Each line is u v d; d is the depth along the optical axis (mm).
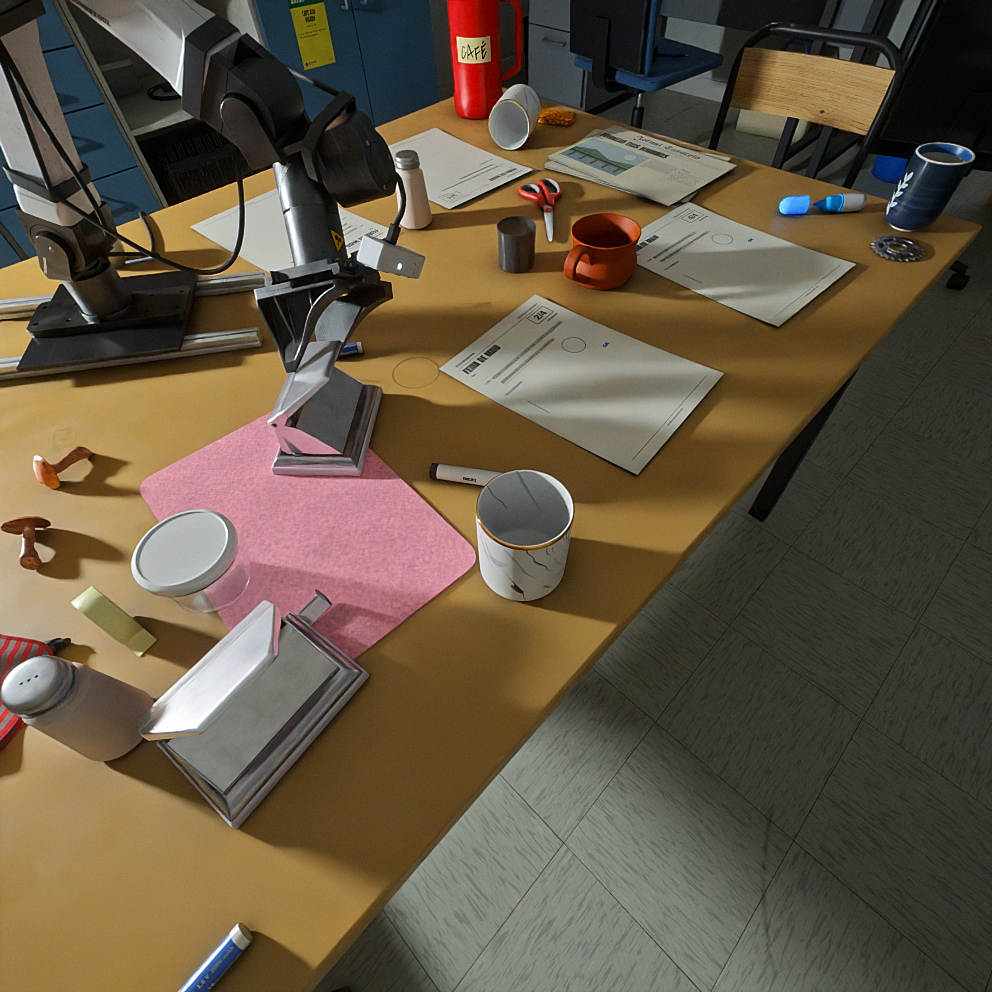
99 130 1891
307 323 576
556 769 1136
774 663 1254
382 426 677
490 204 1011
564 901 1007
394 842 414
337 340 603
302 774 444
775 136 2907
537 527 562
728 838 1057
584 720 1192
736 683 1229
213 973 364
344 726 465
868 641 1278
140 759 456
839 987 932
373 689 483
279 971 373
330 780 441
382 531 580
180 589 468
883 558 1406
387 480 622
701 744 1156
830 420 1699
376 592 537
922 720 1173
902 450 1618
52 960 383
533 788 1117
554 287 845
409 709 471
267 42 2096
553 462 633
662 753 1148
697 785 1111
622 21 2115
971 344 1885
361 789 436
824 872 1022
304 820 425
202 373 749
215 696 378
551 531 551
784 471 1332
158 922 392
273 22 2077
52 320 768
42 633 527
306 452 618
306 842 416
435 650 502
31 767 456
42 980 377
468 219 980
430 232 957
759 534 1461
